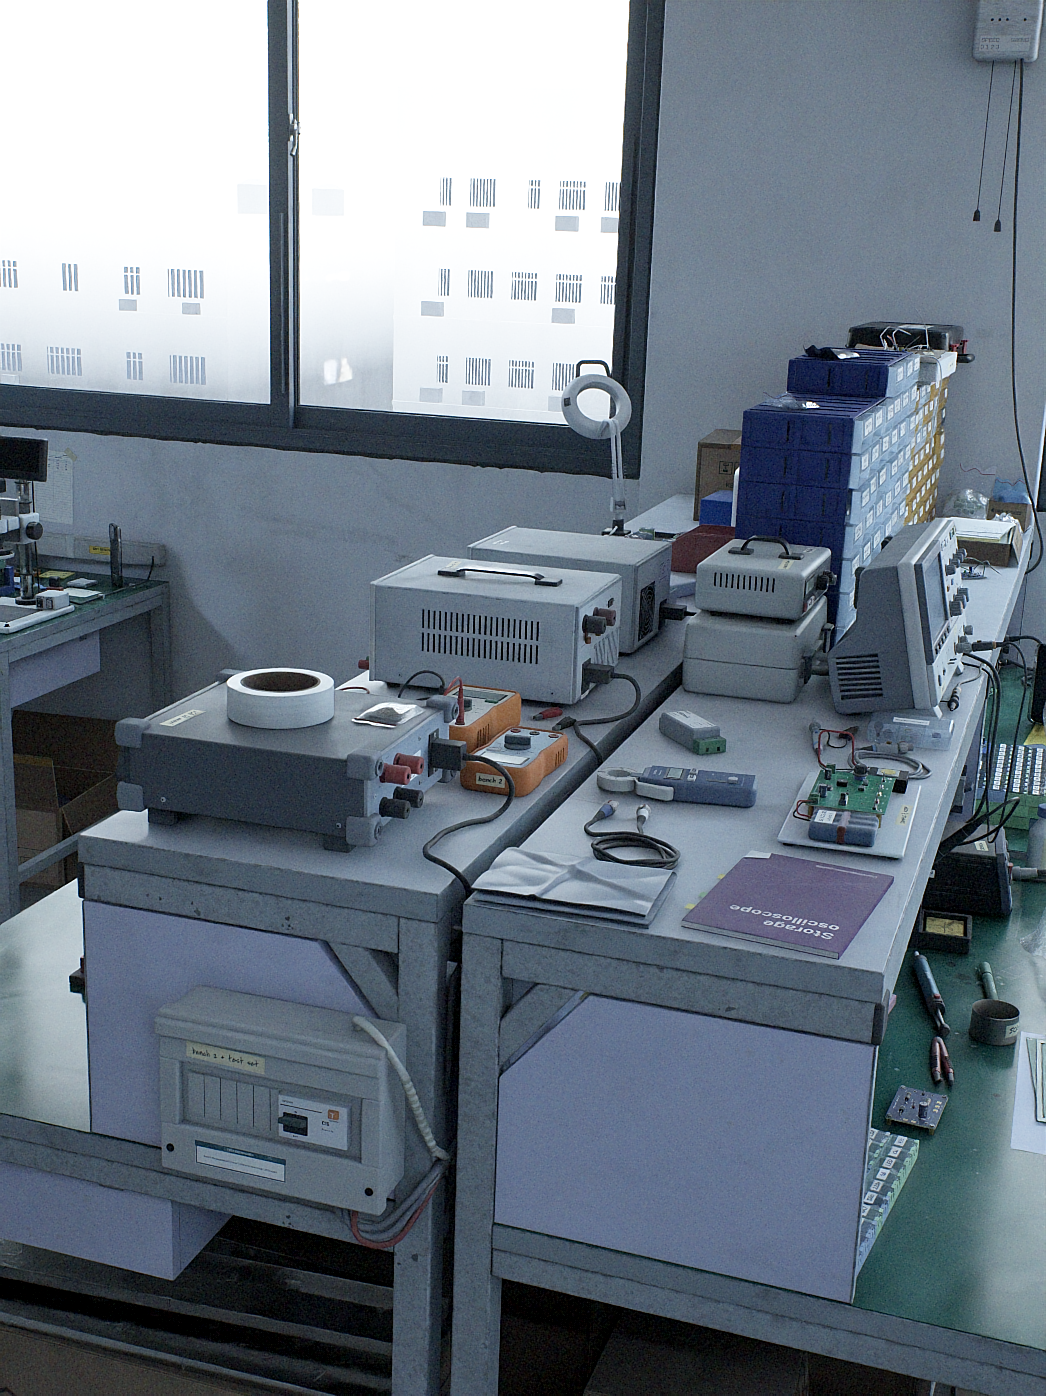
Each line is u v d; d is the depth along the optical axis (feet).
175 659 15.655
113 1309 6.779
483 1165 5.513
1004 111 11.933
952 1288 5.313
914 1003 7.245
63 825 14.690
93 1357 6.541
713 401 13.092
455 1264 5.645
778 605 7.617
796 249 12.615
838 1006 4.981
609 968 5.194
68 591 14.871
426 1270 5.689
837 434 8.147
